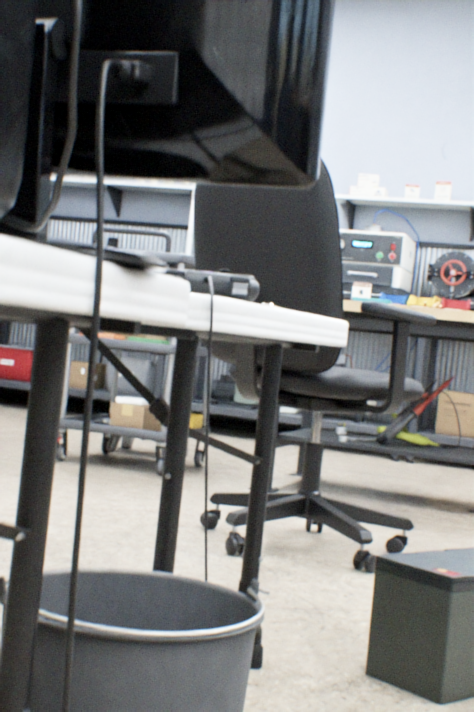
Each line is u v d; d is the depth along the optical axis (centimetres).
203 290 148.0
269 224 276.1
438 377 646.1
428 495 455.8
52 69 94.0
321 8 90.2
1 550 261.6
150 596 133.8
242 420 682.2
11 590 100.9
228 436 630.9
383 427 433.3
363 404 292.5
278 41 90.6
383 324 402.5
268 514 292.6
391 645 188.5
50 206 78.0
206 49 91.7
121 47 94.2
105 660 106.2
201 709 109.7
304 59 90.5
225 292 148.1
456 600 181.2
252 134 91.6
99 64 95.0
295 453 572.6
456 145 647.1
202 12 91.6
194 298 138.4
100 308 86.4
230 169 93.3
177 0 92.2
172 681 107.5
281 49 90.6
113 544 282.0
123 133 95.9
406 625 186.4
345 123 668.2
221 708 111.9
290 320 161.7
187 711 108.7
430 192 651.2
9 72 78.7
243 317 145.4
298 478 465.0
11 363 679.4
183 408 151.7
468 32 646.4
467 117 645.5
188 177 95.2
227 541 283.8
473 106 644.5
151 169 96.0
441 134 649.9
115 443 489.8
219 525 327.1
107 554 269.0
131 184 684.7
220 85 91.7
